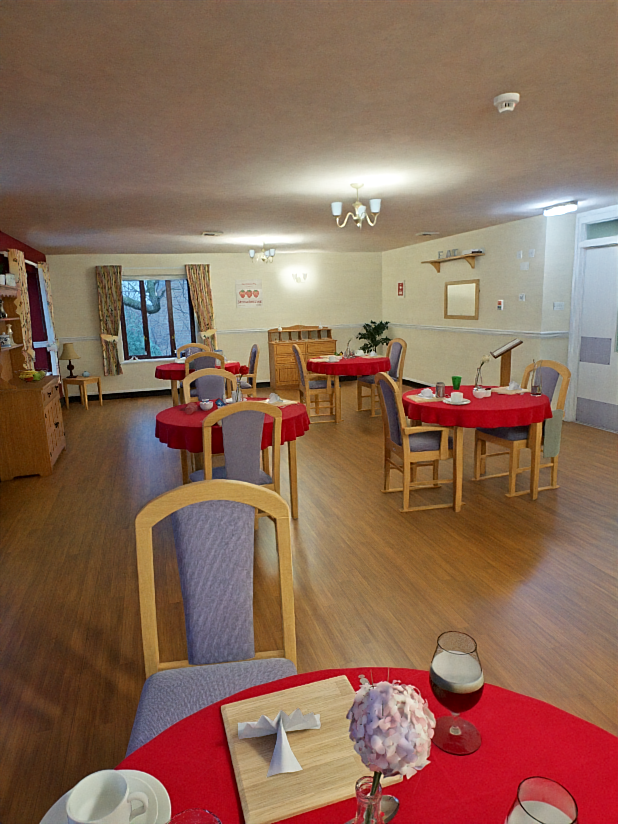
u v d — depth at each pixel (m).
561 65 2.073
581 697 2.022
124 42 1.777
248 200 4.559
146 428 6.772
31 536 3.639
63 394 8.829
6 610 2.746
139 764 0.886
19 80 2.041
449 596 2.735
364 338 9.756
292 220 5.753
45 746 1.880
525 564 3.033
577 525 3.518
